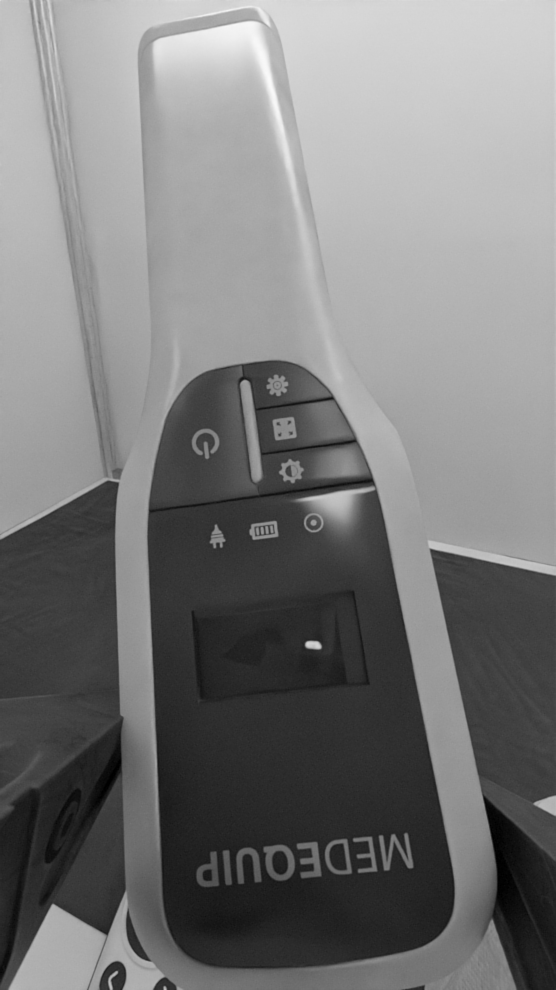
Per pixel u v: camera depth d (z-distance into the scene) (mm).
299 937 62
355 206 490
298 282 86
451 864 63
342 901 63
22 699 72
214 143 97
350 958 61
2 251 528
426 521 619
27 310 576
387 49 426
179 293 87
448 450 567
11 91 504
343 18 428
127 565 80
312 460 79
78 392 691
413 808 65
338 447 79
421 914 62
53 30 521
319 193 498
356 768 67
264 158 95
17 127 519
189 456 81
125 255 614
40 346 606
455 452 565
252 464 80
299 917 63
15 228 539
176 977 64
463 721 71
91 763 63
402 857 64
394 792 66
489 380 515
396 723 68
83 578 514
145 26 490
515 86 405
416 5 406
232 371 82
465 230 464
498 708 371
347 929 62
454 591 519
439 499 599
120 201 584
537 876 61
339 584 74
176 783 68
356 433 79
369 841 64
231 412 82
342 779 67
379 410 89
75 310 655
